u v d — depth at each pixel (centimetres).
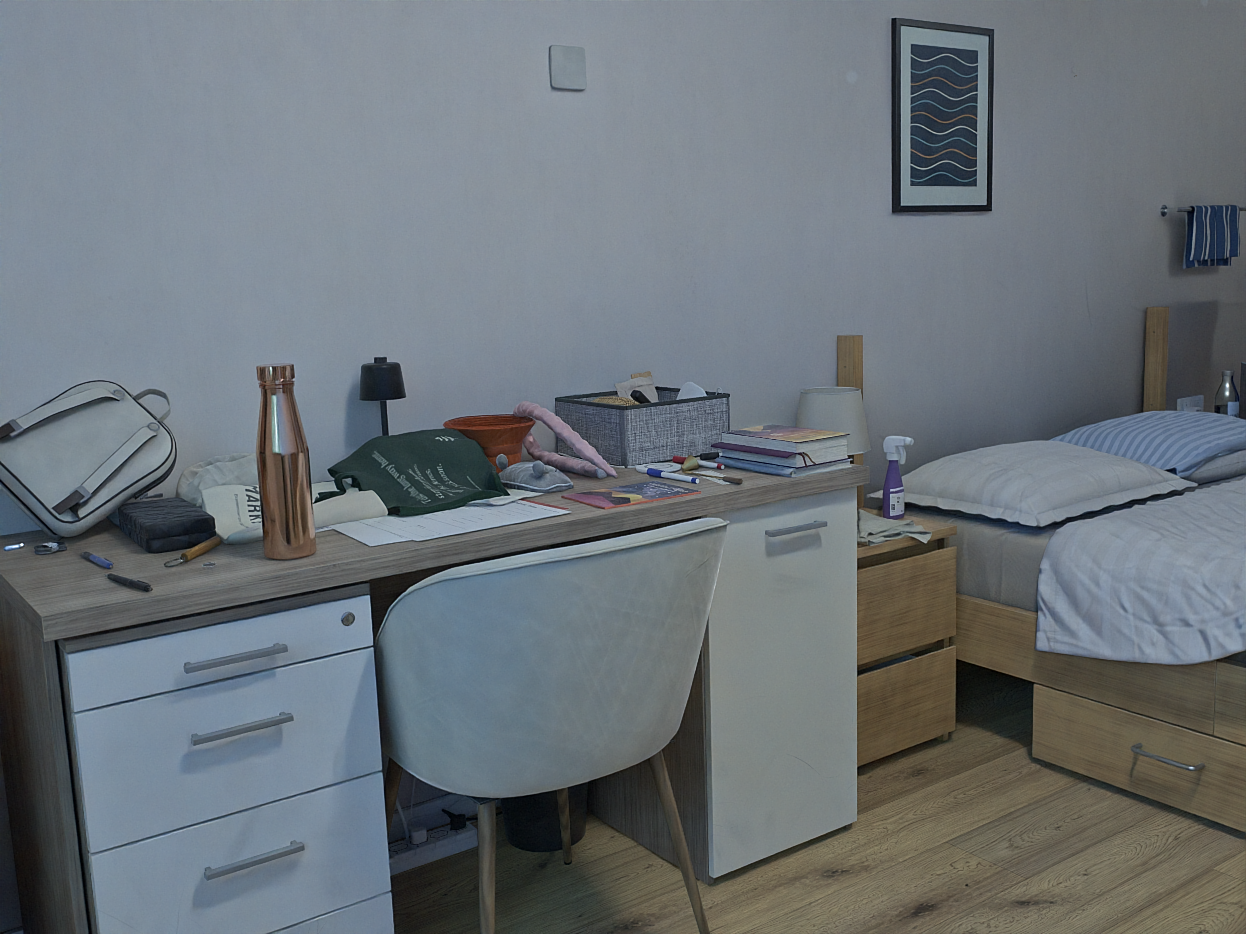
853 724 256.4
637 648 186.3
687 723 238.5
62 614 161.3
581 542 261.4
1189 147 411.6
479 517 210.3
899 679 290.0
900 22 323.7
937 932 220.9
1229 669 247.3
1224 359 439.3
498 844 260.5
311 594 183.3
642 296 287.1
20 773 197.1
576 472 249.9
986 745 302.7
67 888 173.7
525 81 262.9
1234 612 239.5
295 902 187.3
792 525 239.7
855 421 303.7
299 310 239.6
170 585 173.1
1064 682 279.7
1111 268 393.5
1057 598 276.3
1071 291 382.6
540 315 271.6
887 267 333.7
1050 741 285.0
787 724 245.0
